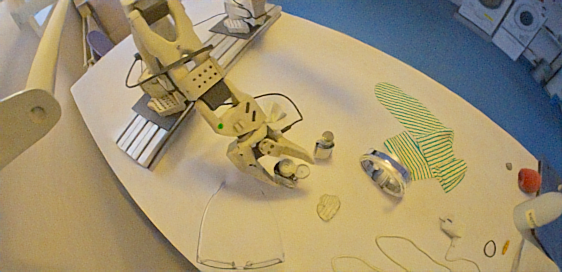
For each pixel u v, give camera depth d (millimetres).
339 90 478
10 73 194
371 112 447
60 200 238
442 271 268
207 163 384
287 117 438
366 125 429
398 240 308
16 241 97
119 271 270
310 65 520
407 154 388
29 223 137
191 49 218
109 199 424
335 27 2083
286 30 602
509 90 1761
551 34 1384
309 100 461
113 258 283
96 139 405
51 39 135
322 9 2297
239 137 268
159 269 405
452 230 282
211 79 229
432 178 365
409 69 529
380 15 2310
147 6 176
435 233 308
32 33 320
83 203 306
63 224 211
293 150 284
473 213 318
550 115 1595
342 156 393
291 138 413
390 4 2536
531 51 1913
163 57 200
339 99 464
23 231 118
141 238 444
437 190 351
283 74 502
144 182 359
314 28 611
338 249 307
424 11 2558
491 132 423
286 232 323
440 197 343
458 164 355
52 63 120
